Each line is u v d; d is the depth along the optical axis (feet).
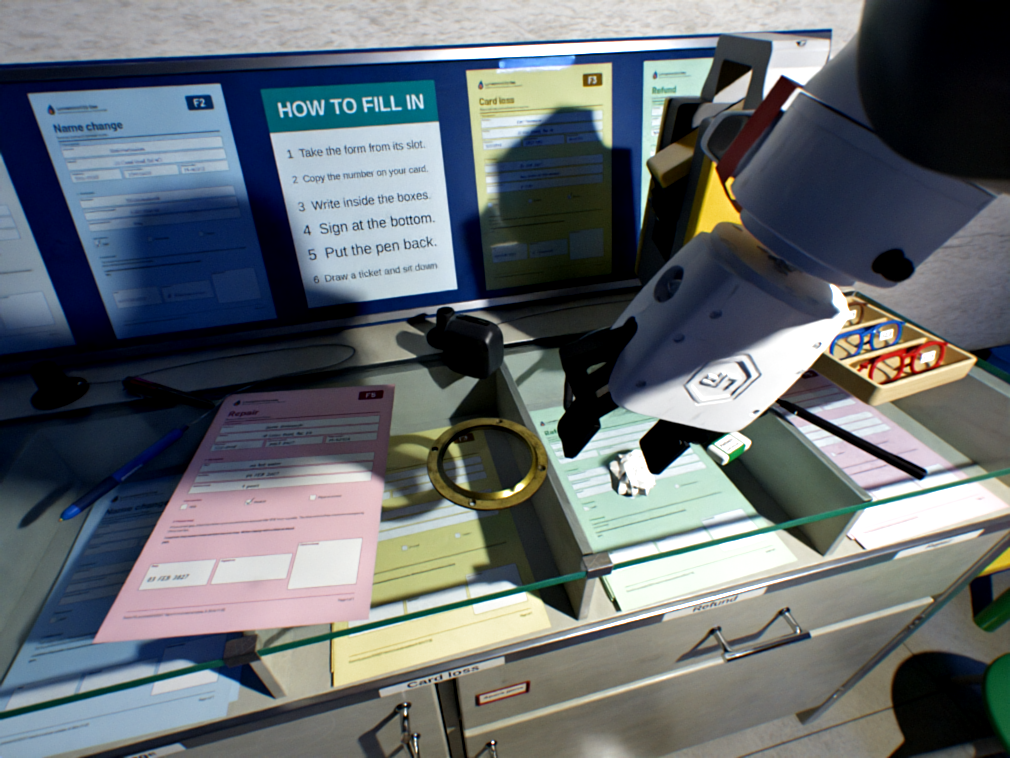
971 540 1.944
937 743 3.283
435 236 2.310
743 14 2.292
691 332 0.799
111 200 1.991
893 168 0.583
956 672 3.622
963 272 3.733
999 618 3.731
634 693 2.107
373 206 2.210
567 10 2.119
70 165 1.926
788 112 0.691
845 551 1.764
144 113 1.924
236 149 2.030
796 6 2.325
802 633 1.837
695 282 0.774
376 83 2.060
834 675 2.758
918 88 0.321
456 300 2.432
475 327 1.914
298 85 2.005
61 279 2.044
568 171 2.347
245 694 1.439
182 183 2.025
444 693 1.778
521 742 2.148
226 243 2.131
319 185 2.137
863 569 1.855
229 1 1.849
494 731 1.977
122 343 2.170
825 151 0.622
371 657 1.501
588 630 1.563
